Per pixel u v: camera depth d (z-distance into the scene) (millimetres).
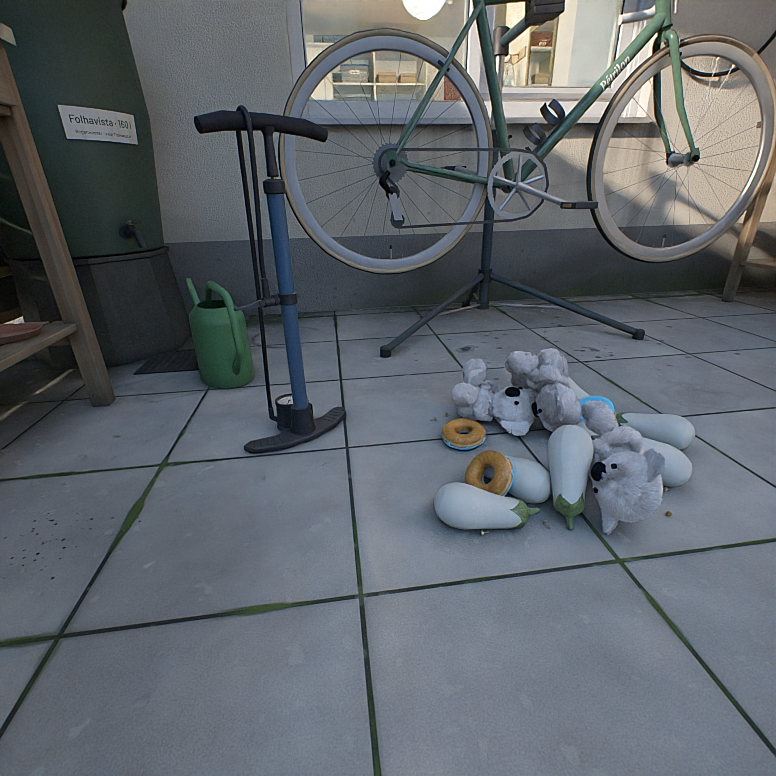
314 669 517
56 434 1058
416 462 913
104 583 641
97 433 1058
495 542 699
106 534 736
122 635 563
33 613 597
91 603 610
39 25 1118
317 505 793
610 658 522
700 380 1269
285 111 1218
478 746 442
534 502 759
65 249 1054
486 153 1339
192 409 1168
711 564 648
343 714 472
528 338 1670
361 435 1021
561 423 927
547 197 1349
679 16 1839
